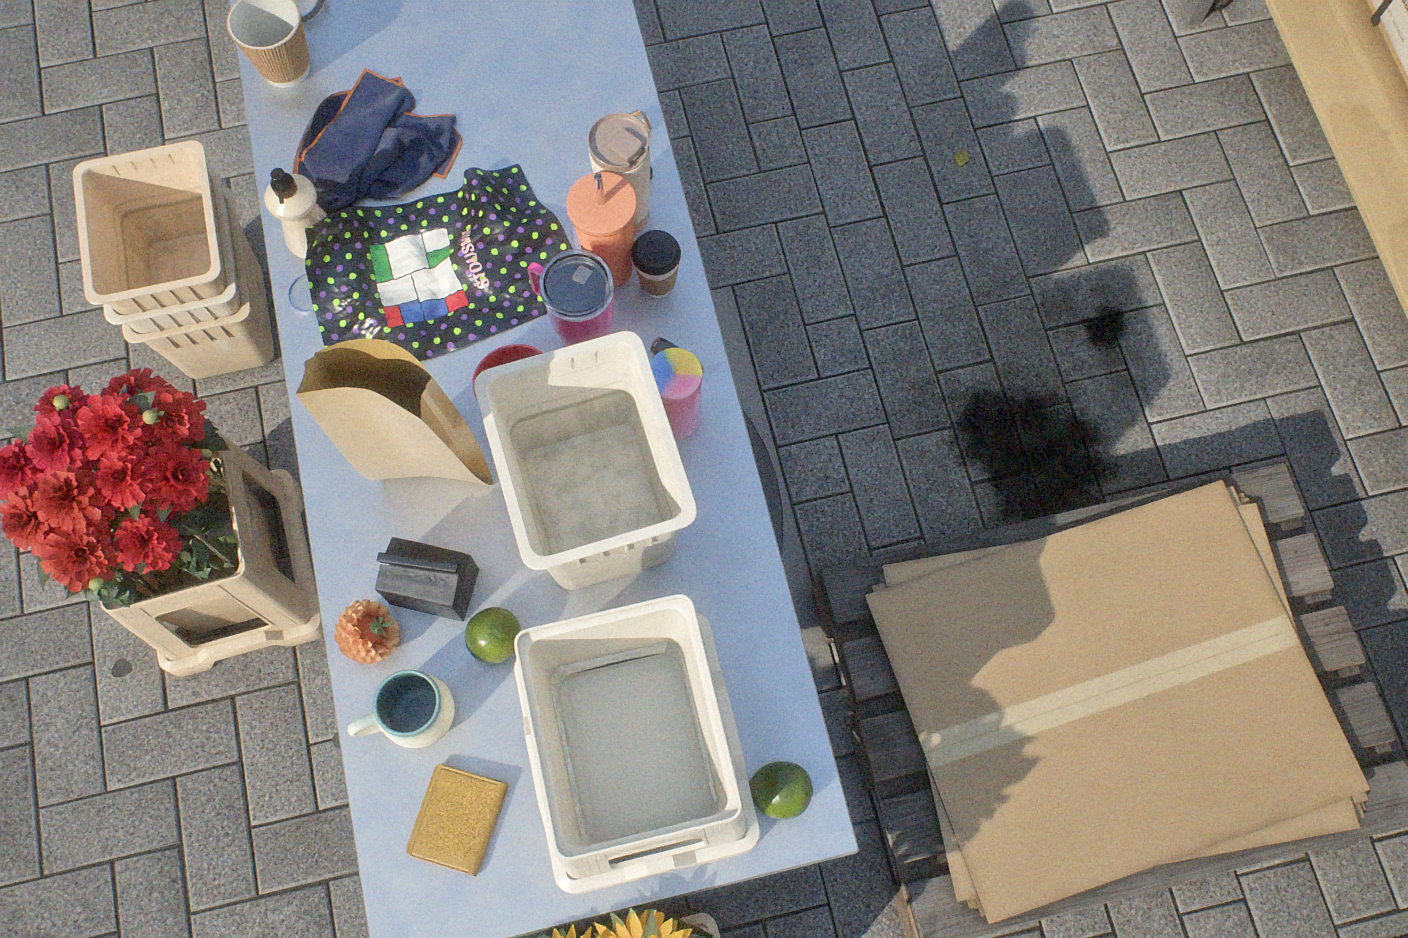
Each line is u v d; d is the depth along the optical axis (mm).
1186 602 2073
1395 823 1988
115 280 2109
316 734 2167
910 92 2566
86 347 2385
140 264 2237
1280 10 2366
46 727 2168
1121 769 1990
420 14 1995
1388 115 2297
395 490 1754
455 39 1981
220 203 2141
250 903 2082
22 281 2427
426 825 1600
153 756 2154
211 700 2189
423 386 1558
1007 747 1999
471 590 1698
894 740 2024
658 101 1948
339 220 1811
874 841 2117
